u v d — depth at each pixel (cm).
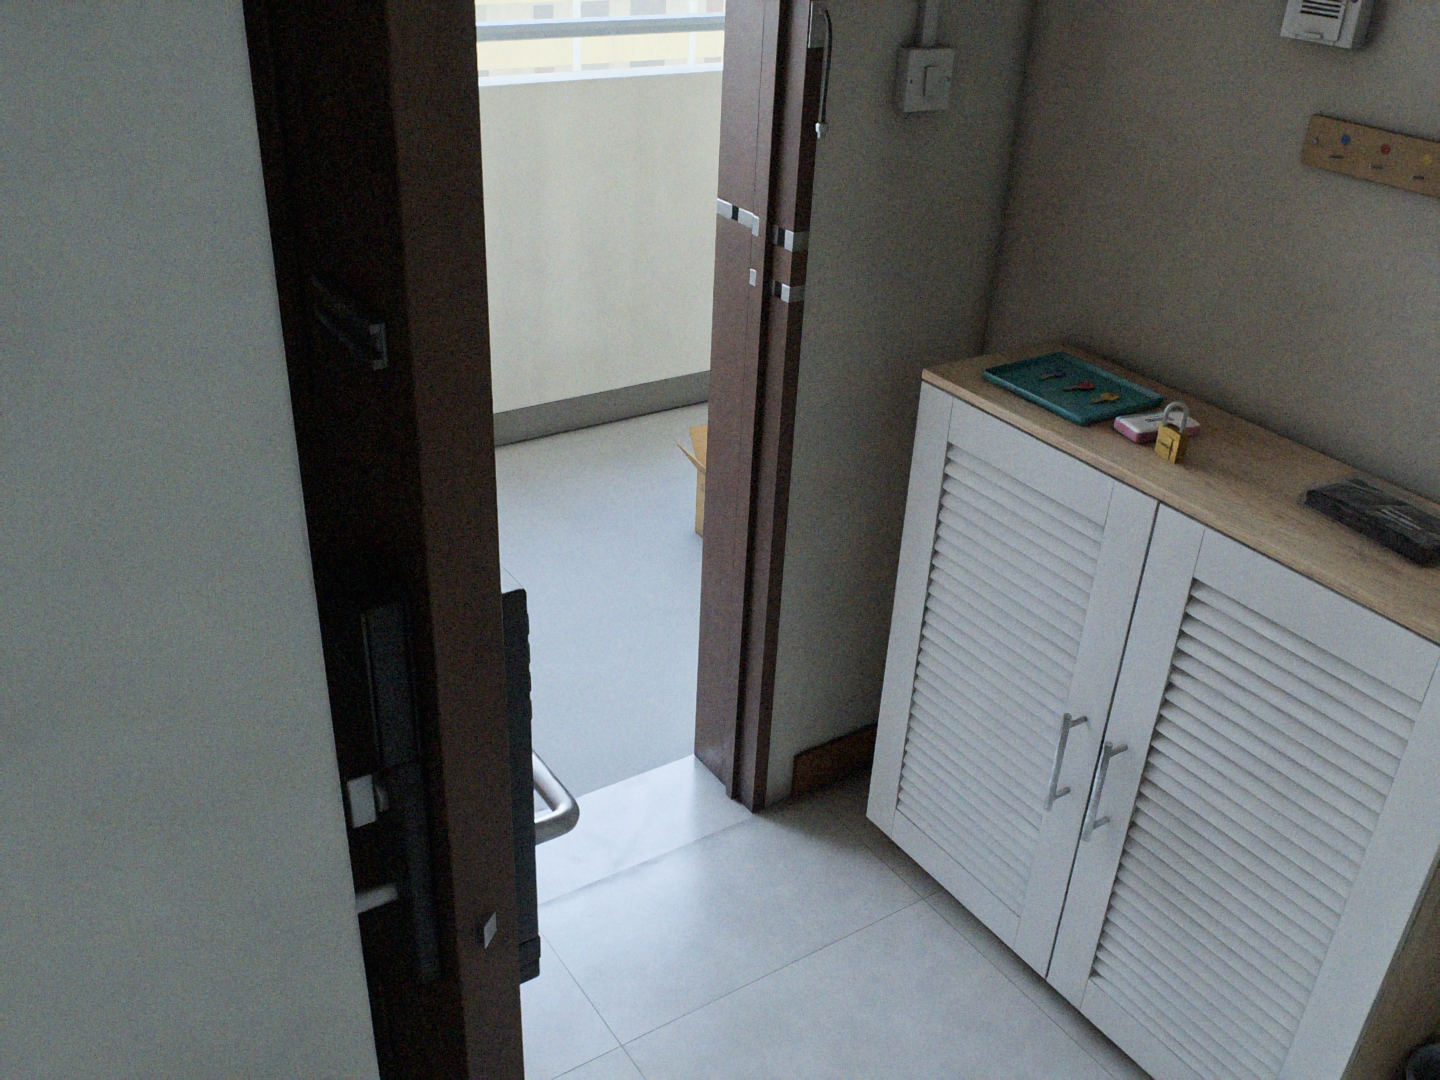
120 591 29.1
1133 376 193.9
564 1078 190.5
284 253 74.9
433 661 71.3
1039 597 184.0
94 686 29.7
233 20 25.3
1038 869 198.0
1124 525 167.2
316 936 36.6
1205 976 174.5
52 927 31.8
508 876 81.6
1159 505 162.4
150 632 29.9
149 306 26.7
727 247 204.8
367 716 74.6
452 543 68.4
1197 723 165.9
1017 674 192.5
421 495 66.2
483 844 79.1
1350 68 158.2
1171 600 163.6
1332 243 165.8
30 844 30.5
